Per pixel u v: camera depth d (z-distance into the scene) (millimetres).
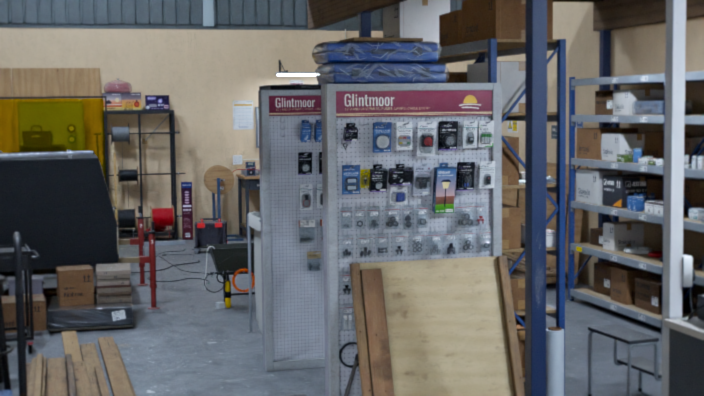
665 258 4681
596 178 9667
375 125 5789
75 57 15059
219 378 7413
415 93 5881
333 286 5830
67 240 9668
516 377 5861
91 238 9721
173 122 15053
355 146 5835
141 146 15386
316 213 7621
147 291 10995
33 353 8245
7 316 8995
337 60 5812
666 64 4623
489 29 6713
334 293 5835
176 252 13964
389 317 5812
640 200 8983
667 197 4649
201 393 7027
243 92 15708
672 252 4644
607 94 9590
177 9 15405
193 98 15527
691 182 8627
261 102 7433
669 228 4642
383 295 5794
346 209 5848
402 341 5796
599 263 9911
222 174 15045
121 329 9107
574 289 10115
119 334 8905
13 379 7453
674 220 4635
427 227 5977
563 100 6692
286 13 15789
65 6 14987
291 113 7502
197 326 9195
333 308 5840
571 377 7326
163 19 15364
